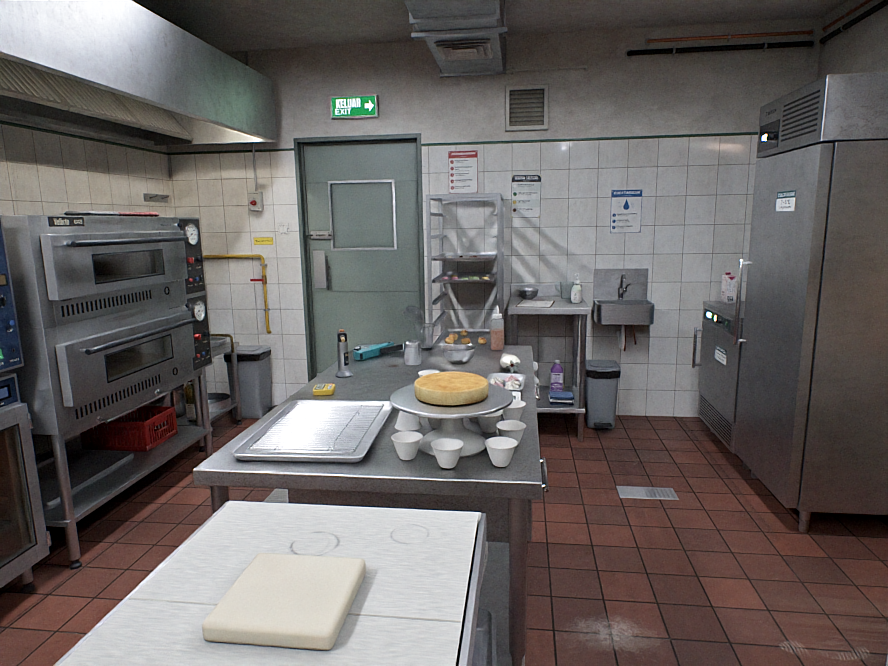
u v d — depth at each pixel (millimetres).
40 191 3378
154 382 3075
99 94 3438
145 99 2733
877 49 3248
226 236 4642
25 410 2325
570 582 2431
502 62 3904
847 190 2462
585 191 4234
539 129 4171
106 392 2654
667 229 4210
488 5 2860
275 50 4331
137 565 2608
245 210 4583
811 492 2711
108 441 3338
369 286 4646
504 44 4066
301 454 1441
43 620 2251
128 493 3318
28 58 2071
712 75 3992
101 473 2952
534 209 4302
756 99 3984
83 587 2454
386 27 3899
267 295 4688
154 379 3075
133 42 2626
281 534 1072
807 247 2550
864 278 2516
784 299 2769
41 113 3356
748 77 3966
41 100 2879
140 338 2792
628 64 4046
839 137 2429
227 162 4531
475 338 4192
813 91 2507
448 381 1432
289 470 1351
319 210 4585
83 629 2197
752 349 3149
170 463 3729
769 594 2331
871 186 2447
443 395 1373
